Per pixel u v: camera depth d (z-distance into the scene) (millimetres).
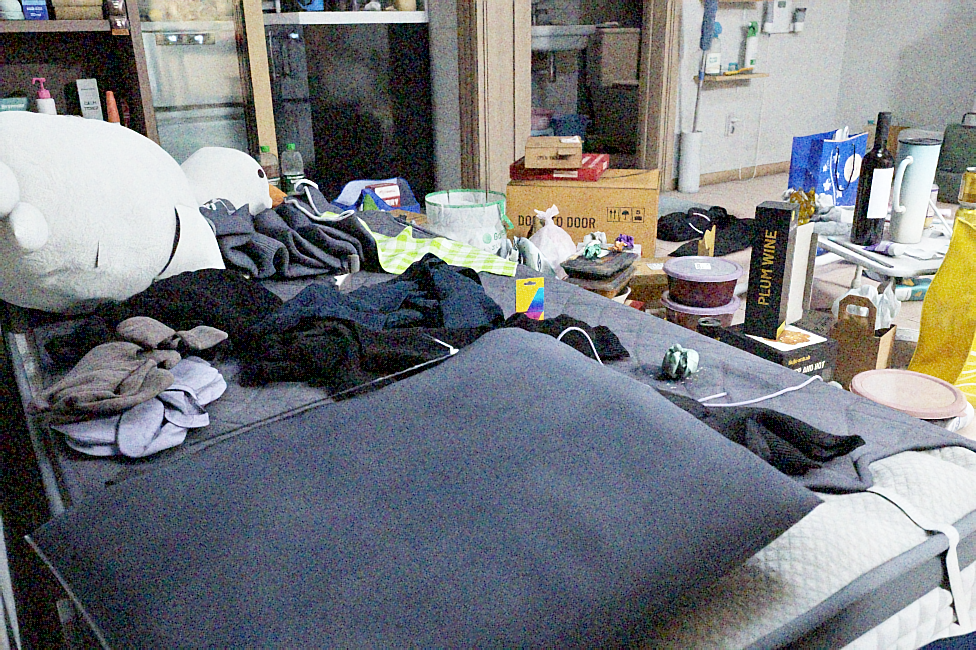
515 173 2867
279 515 691
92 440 1098
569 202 2757
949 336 1763
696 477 778
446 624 587
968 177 2027
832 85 4641
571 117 5400
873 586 858
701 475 782
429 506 692
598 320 1574
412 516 682
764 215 1682
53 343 1379
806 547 880
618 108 5486
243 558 644
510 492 710
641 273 2428
